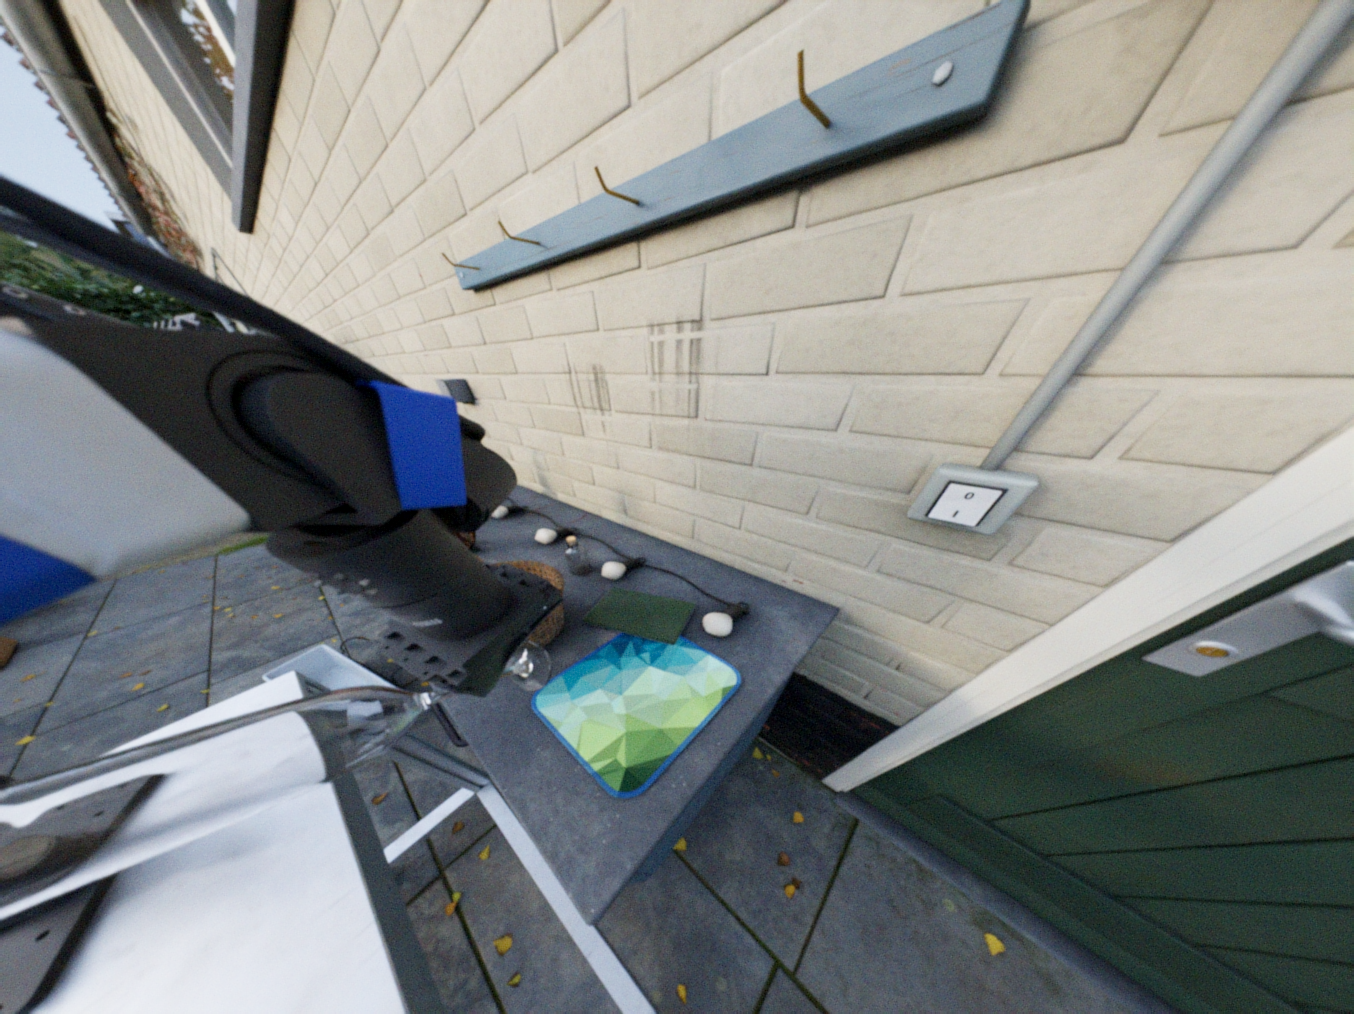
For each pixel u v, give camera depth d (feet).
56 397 0.190
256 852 0.889
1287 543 0.752
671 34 0.912
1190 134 0.583
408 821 2.814
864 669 1.846
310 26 1.731
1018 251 0.758
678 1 0.870
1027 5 0.580
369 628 4.921
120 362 0.210
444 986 2.059
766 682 1.300
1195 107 0.565
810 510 1.495
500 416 2.918
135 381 0.216
